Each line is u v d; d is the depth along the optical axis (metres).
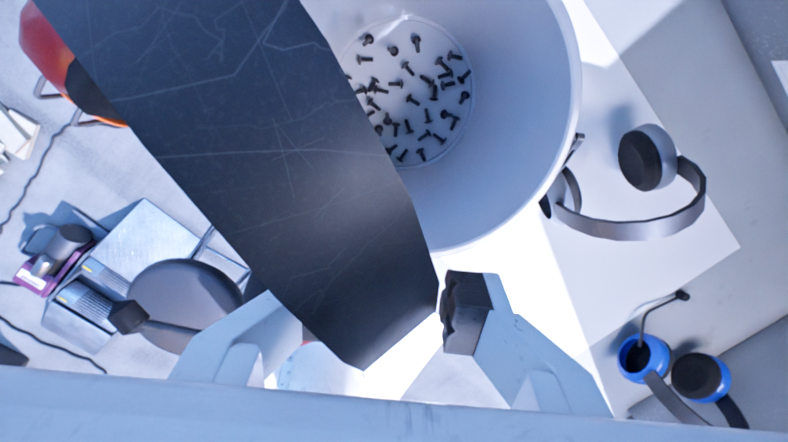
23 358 1.919
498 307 0.088
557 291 0.675
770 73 0.517
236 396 0.053
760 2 0.453
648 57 0.521
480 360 0.093
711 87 0.541
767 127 0.568
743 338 0.738
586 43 0.510
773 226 0.638
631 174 0.537
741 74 0.535
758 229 0.639
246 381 0.063
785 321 0.711
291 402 0.053
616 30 0.506
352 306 0.069
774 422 0.629
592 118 0.551
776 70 0.505
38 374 0.053
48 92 1.429
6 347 1.897
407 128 0.536
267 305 0.079
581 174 0.586
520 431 0.053
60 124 1.478
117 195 1.603
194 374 0.063
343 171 0.056
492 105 0.466
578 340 0.723
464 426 0.053
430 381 2.104
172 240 1.661
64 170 1.552
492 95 0.464
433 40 0.498
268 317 0.077
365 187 0.058
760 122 0.564
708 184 0.602
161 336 1.029
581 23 0.500
